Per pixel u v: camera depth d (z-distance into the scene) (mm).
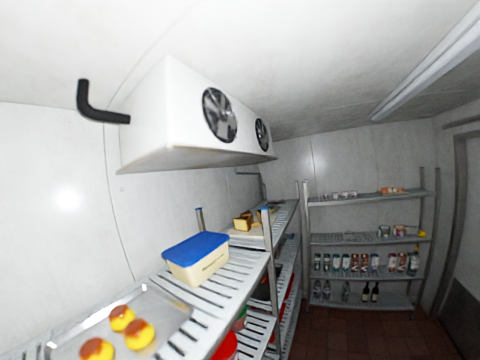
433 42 193
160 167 494
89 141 396
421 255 1018
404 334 764
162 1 153
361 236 1229
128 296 354
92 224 388
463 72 251
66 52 163
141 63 282
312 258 1646
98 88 306
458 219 669
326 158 1459
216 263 517
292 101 661
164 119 292
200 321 296
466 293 488
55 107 288
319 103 696
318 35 266
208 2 175
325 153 1457
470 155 569
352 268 1265
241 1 181
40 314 184
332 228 1504
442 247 811
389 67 350
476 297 393
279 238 742
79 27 134
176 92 300
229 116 490
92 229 386
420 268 1018
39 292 203
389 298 1097
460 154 631
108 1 119
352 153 1323
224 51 311
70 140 339
